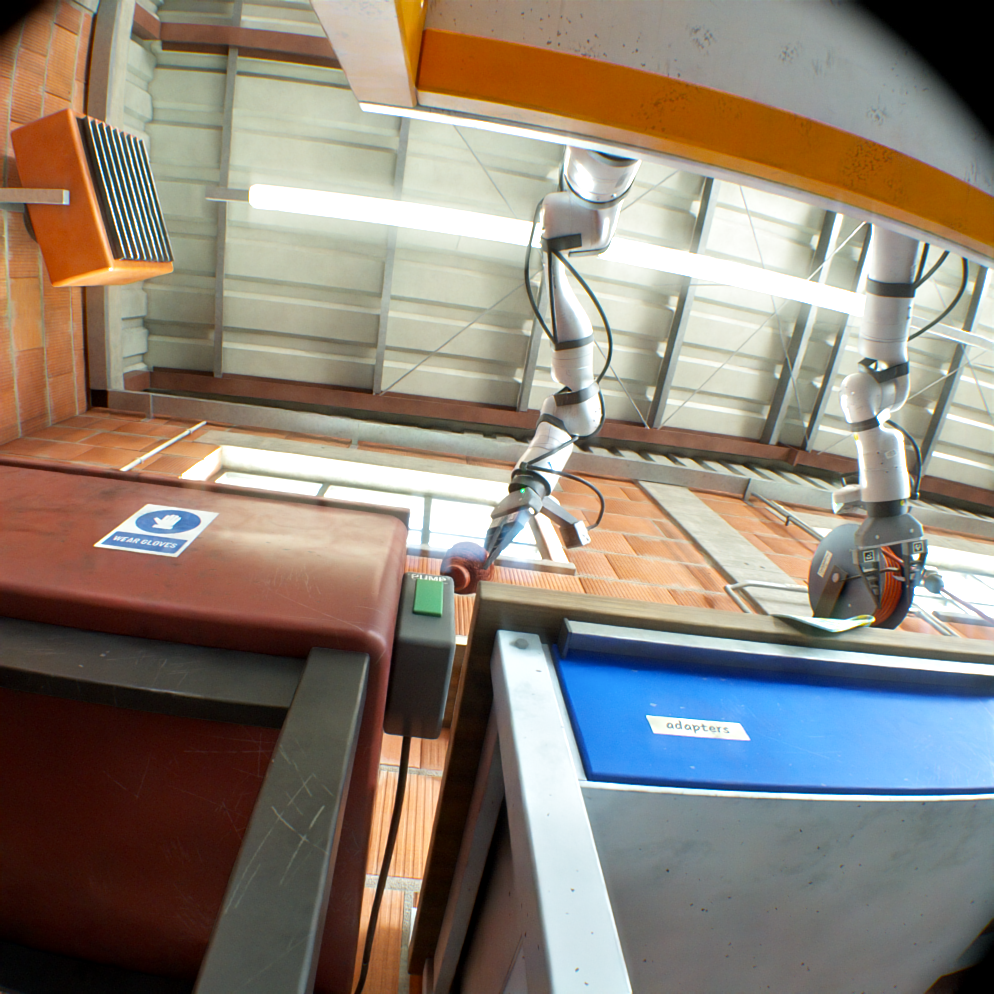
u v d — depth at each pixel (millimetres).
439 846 642
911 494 865
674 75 236
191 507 477
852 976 500
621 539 2486
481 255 4023
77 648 324
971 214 232
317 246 3880
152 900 450
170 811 406
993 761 440
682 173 3949
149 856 427
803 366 4690
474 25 228
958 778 417
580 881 301
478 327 4229
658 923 443
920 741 459
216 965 175
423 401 4170
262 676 330
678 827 397
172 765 388
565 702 465
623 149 250
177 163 3530
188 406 3158
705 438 4593
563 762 383
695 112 221
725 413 4767
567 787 363
